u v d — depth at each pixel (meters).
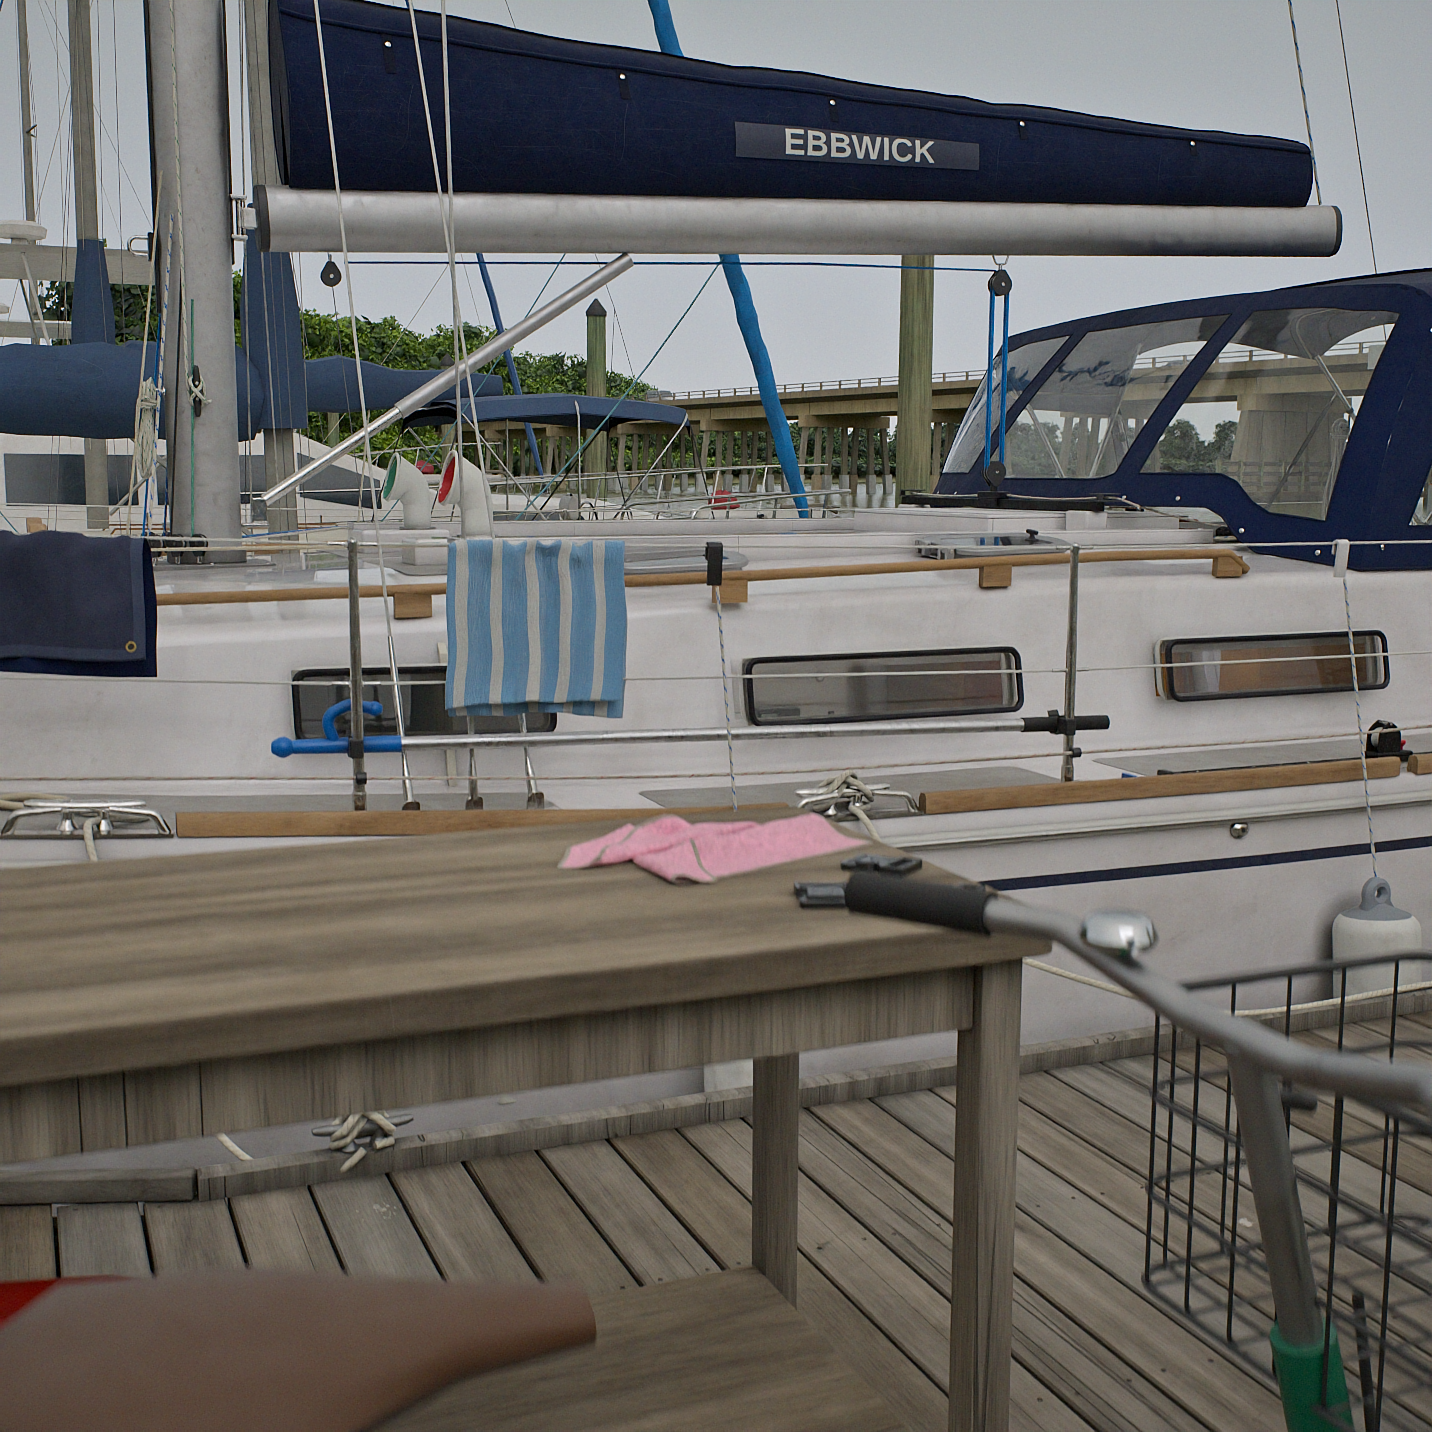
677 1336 2.088
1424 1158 3.238
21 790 3.834
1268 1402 2.385
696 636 4.327
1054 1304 2.676
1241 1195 3.071
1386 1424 2.332
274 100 5.146
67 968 1.502
